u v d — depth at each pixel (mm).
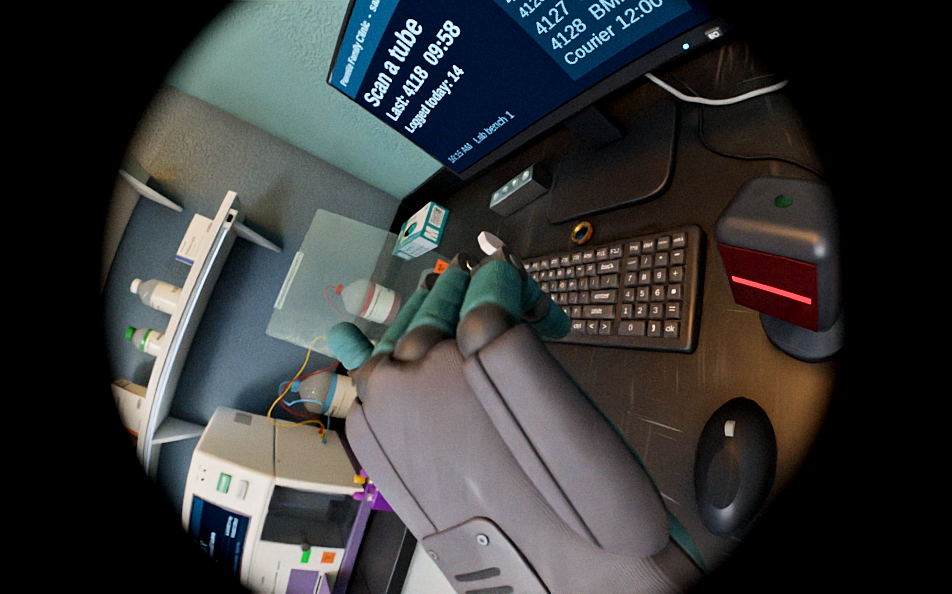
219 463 577
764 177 174
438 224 1006
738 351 268
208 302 936
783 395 225
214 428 700
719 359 279
